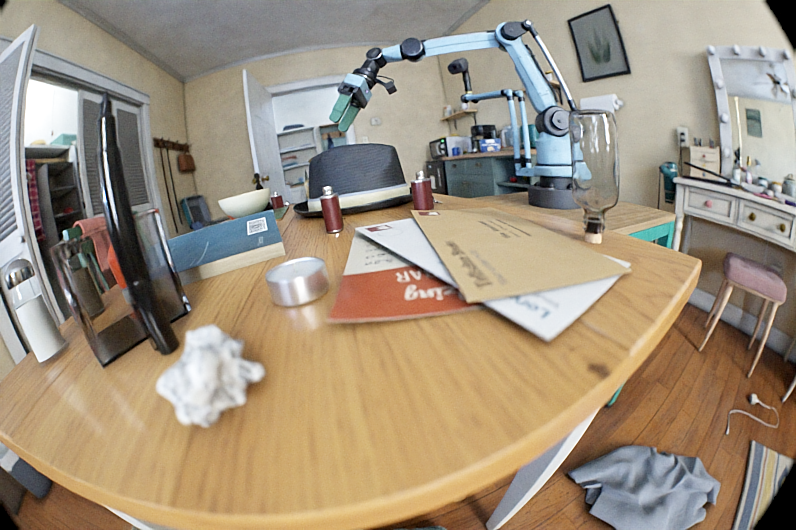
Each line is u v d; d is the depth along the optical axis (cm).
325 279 15.1
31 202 52.7
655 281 9.3
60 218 82.0
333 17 193.5
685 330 68.1
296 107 415.1
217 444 5.5
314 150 446.7
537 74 44.3
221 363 6.8
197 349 6.4
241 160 275.1
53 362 7.2
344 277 16.7
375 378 8.2
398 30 241.3
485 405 6.4
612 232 17.4
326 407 7.1
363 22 213.9
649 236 35.6
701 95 45.2
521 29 39.3
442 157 284.8
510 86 198.2
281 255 24.6
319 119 433.6
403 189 47.0
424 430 6.0
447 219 26.2
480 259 14.7
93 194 97.4
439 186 295.1
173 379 5.8
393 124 311.4
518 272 12.4
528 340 8.5
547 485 43.3
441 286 13.7
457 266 14.1
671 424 37.3
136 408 6.1
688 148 67.6
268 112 247.2
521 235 18.4
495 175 195.4
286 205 82.8
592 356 6.8
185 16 110.2
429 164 305.9
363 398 7.4
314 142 442.1
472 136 258.0
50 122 65.5
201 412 5.8
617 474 33.3
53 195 75.4
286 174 445.9
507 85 201.3
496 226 21.6
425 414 6.5
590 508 30.6
